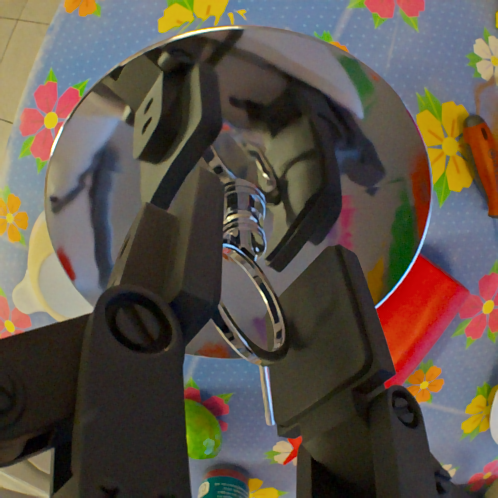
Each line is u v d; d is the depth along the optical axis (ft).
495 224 0.847
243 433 1.047
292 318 0.318
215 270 0.201
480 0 0.681
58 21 0.745
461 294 0.724
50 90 0.798
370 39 0.744
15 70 3.029
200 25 0.278
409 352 0.760
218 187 0.259
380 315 0.807
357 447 0.218
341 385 0.234
